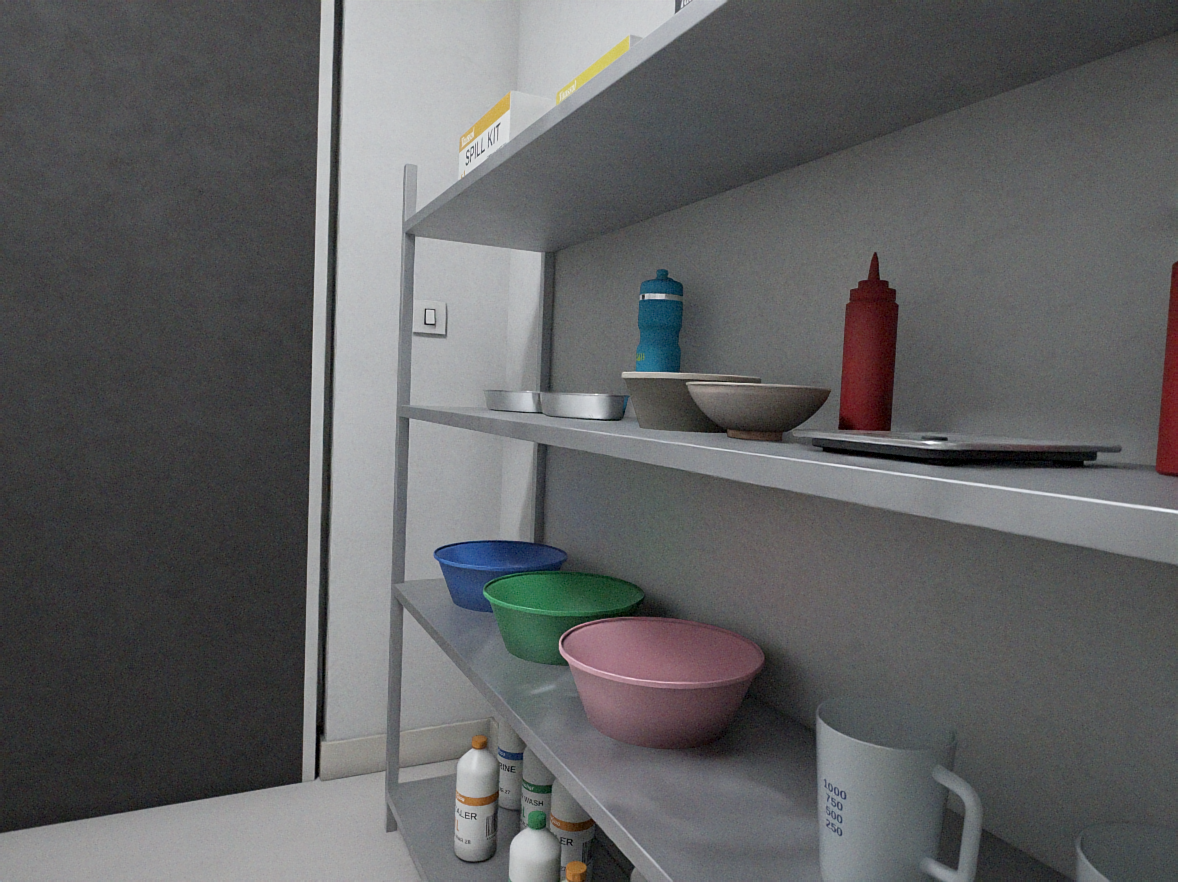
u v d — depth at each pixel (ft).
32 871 5.209
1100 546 1.245
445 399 6.843
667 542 4.596
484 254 6.909
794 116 3.001
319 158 6.255
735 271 4.048
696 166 3.701
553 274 6.135
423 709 6.946
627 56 2.670
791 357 3.654
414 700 6.905
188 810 6.033
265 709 6.362
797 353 3.618
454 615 5.009
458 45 6.682
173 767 6.091
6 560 5.527
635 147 3.459
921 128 3.009
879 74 2.588
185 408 5.959
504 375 7.068
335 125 6.618
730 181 3.928
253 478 6.205
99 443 5.727
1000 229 2.704
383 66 6.423
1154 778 2.242
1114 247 2.364
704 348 4.287
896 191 3.113
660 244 4.716
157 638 5.981
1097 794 2.384
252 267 6.098
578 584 4.879
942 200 2.919
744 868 2.426
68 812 5.799
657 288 4.148
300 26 6.131
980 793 2.740
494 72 6.837
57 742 5.738
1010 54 2.401
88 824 5.784
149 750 6.009
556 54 6.160
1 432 5.464
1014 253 2.656
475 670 4.043
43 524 5.609
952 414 2.866
